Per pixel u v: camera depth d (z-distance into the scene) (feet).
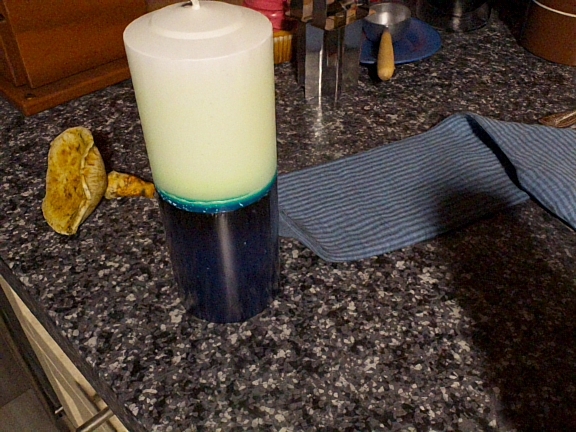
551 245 1.066
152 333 0.907
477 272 1.011
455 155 1.268
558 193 1.106
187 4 0.697
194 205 0.759
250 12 0.719
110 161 1.294
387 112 1.467
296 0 1.389
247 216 0.790
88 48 1.552
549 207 1.119
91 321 0.928
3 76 1.539
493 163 1.253
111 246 1.069
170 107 0.665
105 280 1.000
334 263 1.030
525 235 1.088
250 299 0.901
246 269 0.854
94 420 1.294
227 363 0.862
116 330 0.913
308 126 1.415
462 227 1.108
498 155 1.280
